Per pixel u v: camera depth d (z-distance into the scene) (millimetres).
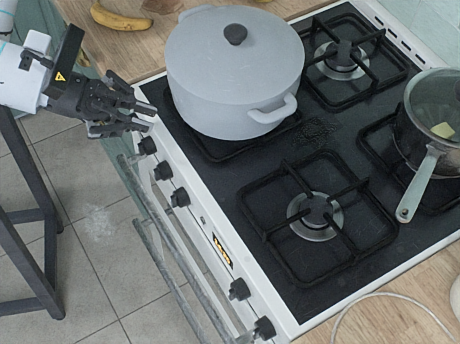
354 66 1169
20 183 2066
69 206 2015
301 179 973
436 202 999
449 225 973
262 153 1053
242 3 1277
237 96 918
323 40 1227
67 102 891
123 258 1904
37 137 2185
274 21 1015
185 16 1053
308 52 1205
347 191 963
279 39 981
